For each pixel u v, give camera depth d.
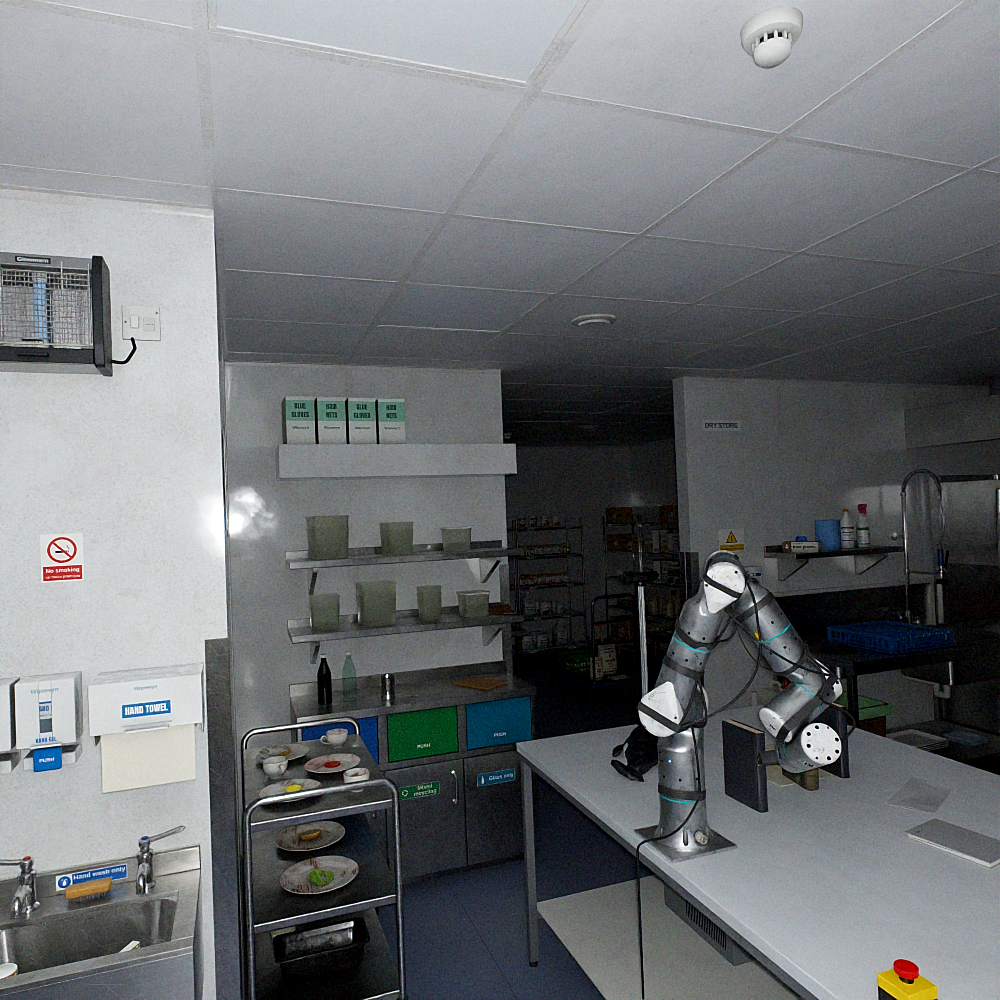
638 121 1.541
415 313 2.944
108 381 1.794
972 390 5.473
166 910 1.699
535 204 1.938
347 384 3.860
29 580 1.725
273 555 3.709
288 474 3.457
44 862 1.719
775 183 1.866
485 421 4.125
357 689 3.799
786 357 4.116
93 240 1.791
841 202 2.002
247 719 3.644
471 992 2.725
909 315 3.276
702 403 4.634
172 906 1.693
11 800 1.700
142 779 1.670
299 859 2.733
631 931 2.684
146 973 1.458
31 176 1.678
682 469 4.629
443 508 4.025
